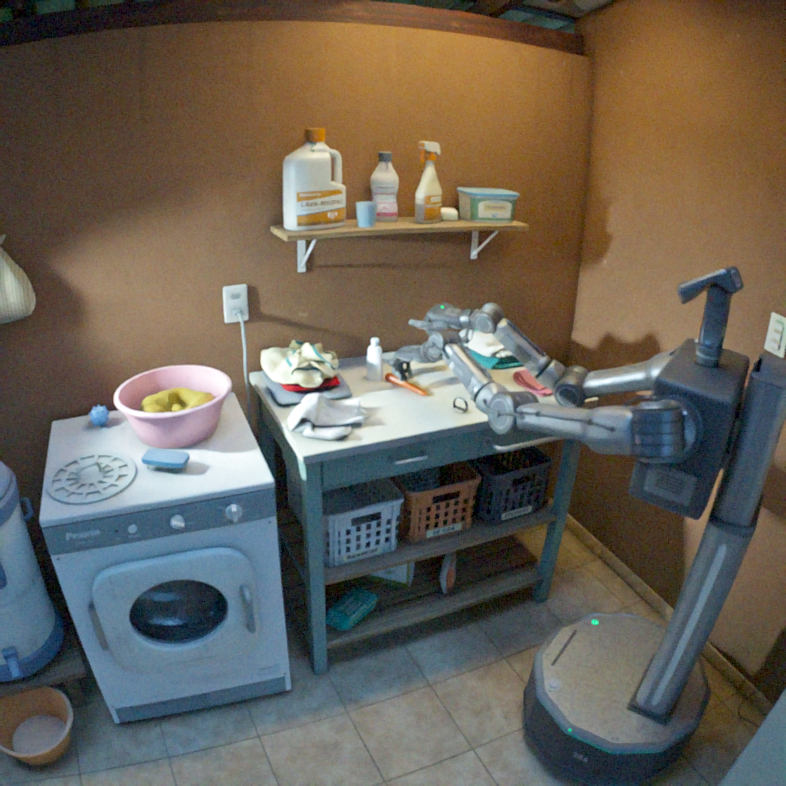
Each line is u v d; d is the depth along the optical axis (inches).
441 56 72.40
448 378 82.14
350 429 69.16
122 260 69.93
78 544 58.25
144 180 66.59
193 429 67.15
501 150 82.09
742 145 61.65
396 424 70.83
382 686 80.97
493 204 78.94
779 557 68.51
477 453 75.23
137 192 66.92
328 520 73.87
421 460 70.41
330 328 85.00
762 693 71.68
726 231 68.10
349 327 86.04
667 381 47.63
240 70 64.57
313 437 67.96
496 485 82.04
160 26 58.29
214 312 77.65
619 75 76.68
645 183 78.90
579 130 84.99
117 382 76.49
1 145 57.39
